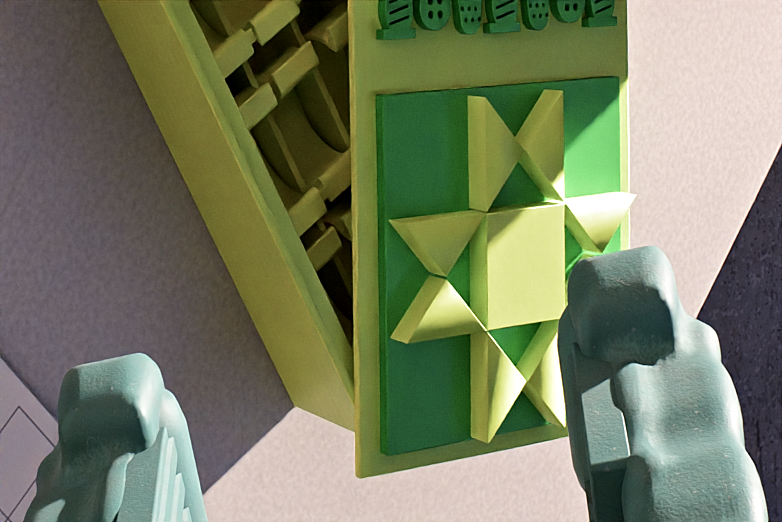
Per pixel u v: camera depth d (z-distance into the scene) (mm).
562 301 385
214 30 390
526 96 388
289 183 396
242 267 392
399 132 374
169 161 396
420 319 369
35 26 382
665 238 457
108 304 390
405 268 375
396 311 374
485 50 387
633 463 216
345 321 404
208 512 401
